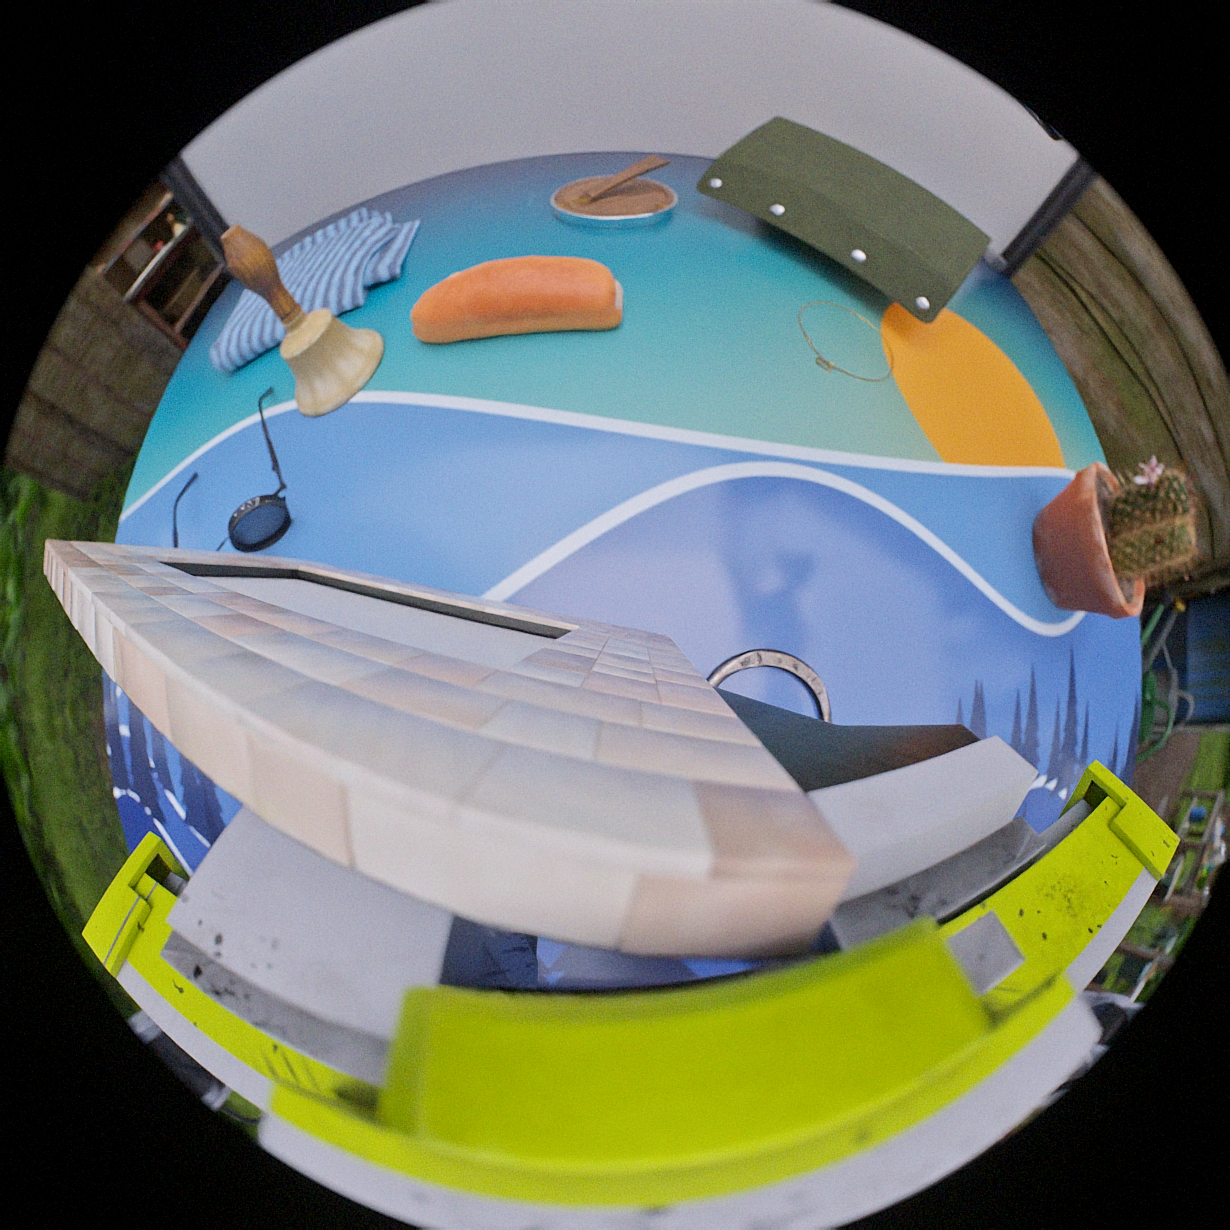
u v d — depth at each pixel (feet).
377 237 0.705
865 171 0.519
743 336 0.744
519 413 0.703
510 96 0.541
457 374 0.715
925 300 0.642
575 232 0.792
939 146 0.443
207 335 0.772
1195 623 1.307
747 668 0.640
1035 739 0.645
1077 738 0.645
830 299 0.780
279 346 0.739
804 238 0.704
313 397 0.661
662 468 0.694
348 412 0.703
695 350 0.733
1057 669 0.669
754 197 0.684
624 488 0.687
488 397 0.708
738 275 0.777
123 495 3.498
